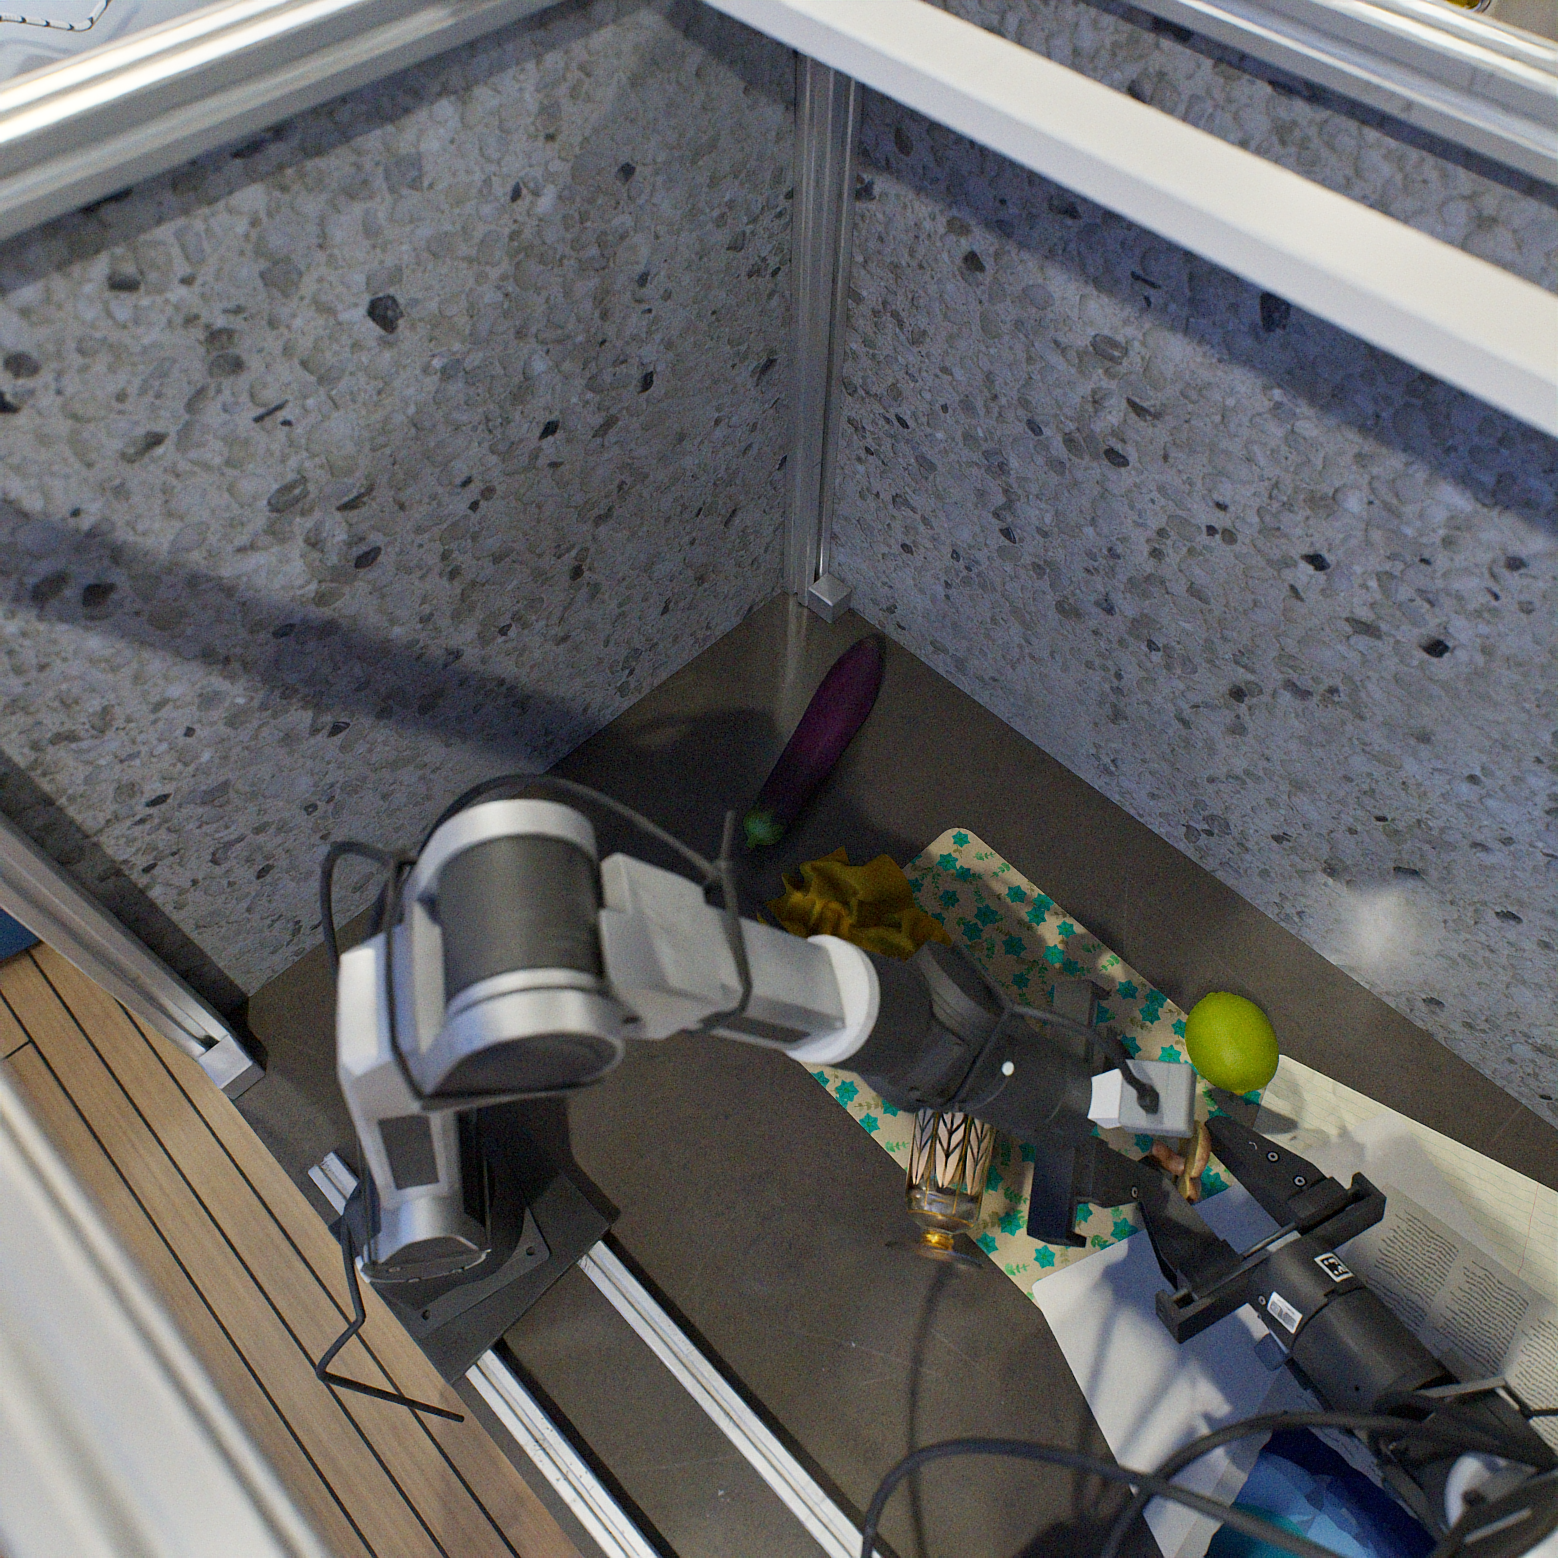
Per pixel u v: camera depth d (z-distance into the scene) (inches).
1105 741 35.96
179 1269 55.53
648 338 28.86
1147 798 36.21
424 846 23.96
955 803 37.44
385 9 18.17
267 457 22.92
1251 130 21.59
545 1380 28.32
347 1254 27.64
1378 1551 26.68
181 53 17.13
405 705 30.63
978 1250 30.12
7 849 22.65
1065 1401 28.28
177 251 19.25
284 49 17.44
